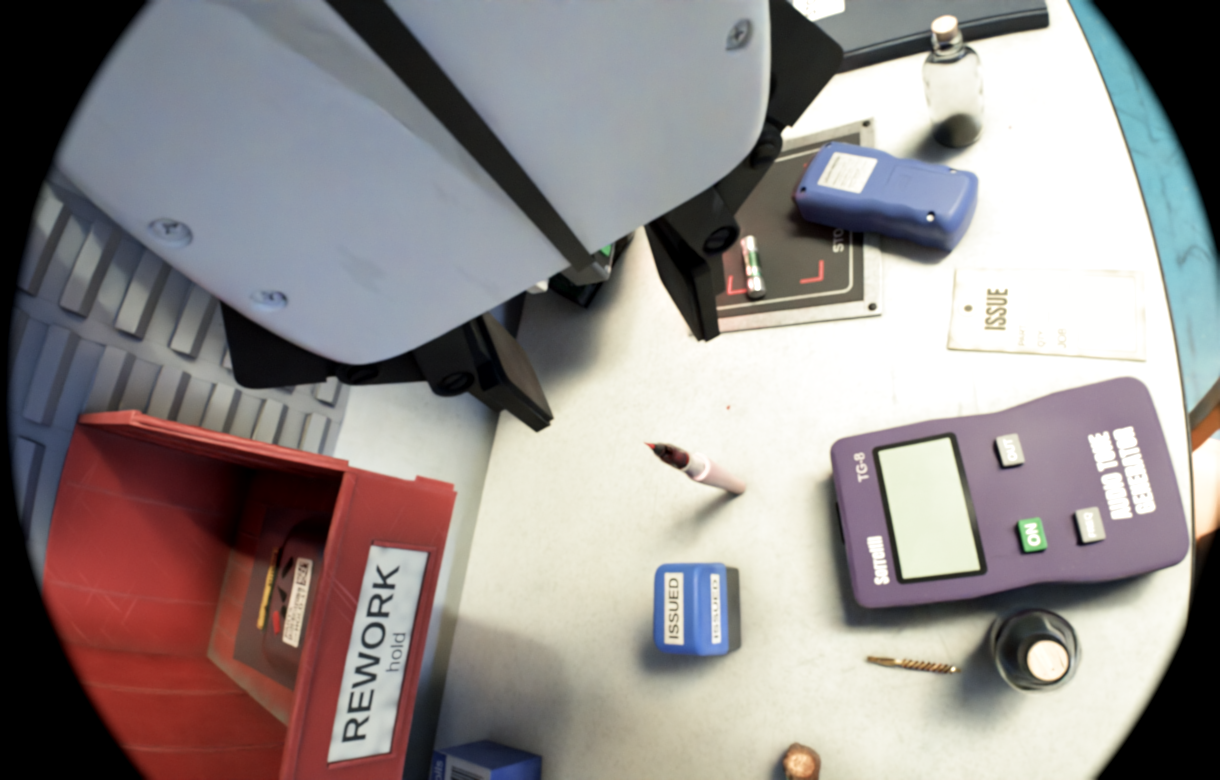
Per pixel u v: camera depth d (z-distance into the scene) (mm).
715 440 413
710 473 329
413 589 224
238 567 343
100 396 298
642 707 376
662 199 99
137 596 305
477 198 78
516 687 441
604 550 437
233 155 57
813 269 409
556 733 407
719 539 386
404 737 214
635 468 446
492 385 137
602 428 479
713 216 121
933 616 296
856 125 428
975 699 270
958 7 390
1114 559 222
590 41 64
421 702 497
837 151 390
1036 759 241
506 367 144
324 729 186
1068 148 328
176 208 60
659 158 88
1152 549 212
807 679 323
